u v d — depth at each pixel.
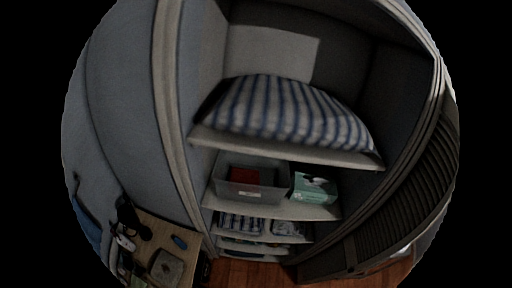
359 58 0.575
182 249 0.671
